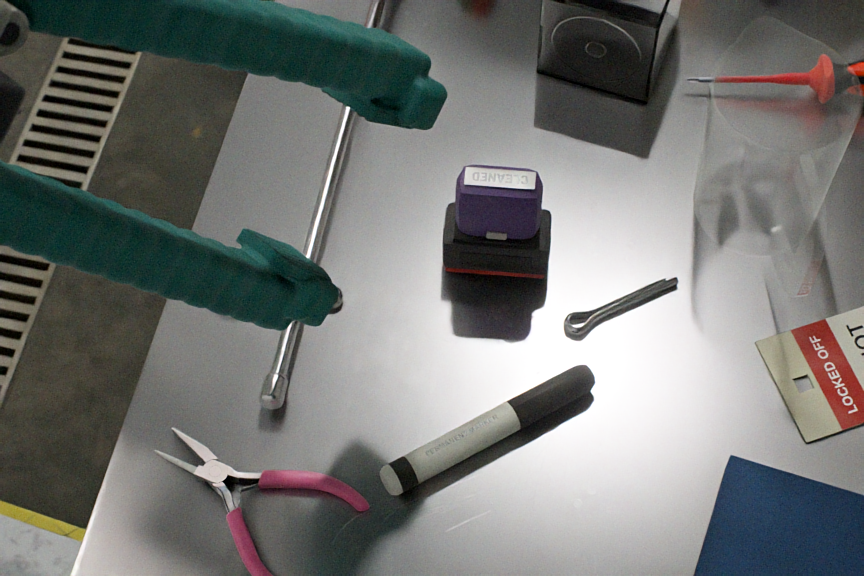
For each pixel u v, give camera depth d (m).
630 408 0.923
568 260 0.976
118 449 0.915
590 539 0.882
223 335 0.953
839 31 1.066
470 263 0.957
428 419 0.922
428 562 0.877
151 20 0.623
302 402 0.929
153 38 0.629
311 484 0.894
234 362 0.943
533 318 0.955
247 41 0.671
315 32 0.704
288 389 0.933
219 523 0.890
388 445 0.914
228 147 1.024
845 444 0.909
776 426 0.916
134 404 0.930
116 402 1.944
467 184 0.907
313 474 0.895
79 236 0.658
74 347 1.984
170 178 2.114
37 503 1.876
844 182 1.003
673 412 0.921
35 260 2.052
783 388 0.926
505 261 0.951
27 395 1.950
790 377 0.929
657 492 0.896
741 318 0.953
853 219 0.988
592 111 1.034
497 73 1.051
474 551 0.880
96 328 1.998
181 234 0.731
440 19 1.076
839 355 0.936
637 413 0.922
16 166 0.648
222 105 2.176
